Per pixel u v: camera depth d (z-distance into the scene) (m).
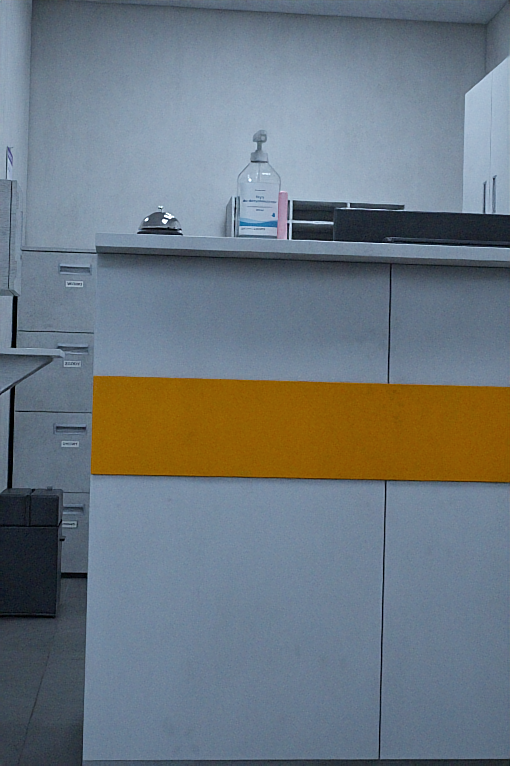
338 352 2.452
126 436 2.403
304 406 2.438
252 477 2.428
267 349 2.439
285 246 2.344
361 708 2.448
